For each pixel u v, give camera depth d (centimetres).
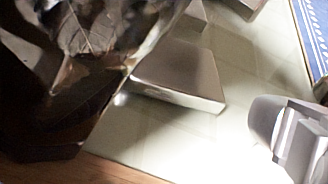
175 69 29.7
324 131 13.8
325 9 55.3
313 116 15.7
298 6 51.7
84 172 22.1
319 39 47.3
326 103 23.1
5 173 20.1
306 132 14.1
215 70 31.9
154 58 29.5
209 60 32.5
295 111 16.9
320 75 41.1
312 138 13.5
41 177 20.8
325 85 23.2
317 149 13.2
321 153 13.1
